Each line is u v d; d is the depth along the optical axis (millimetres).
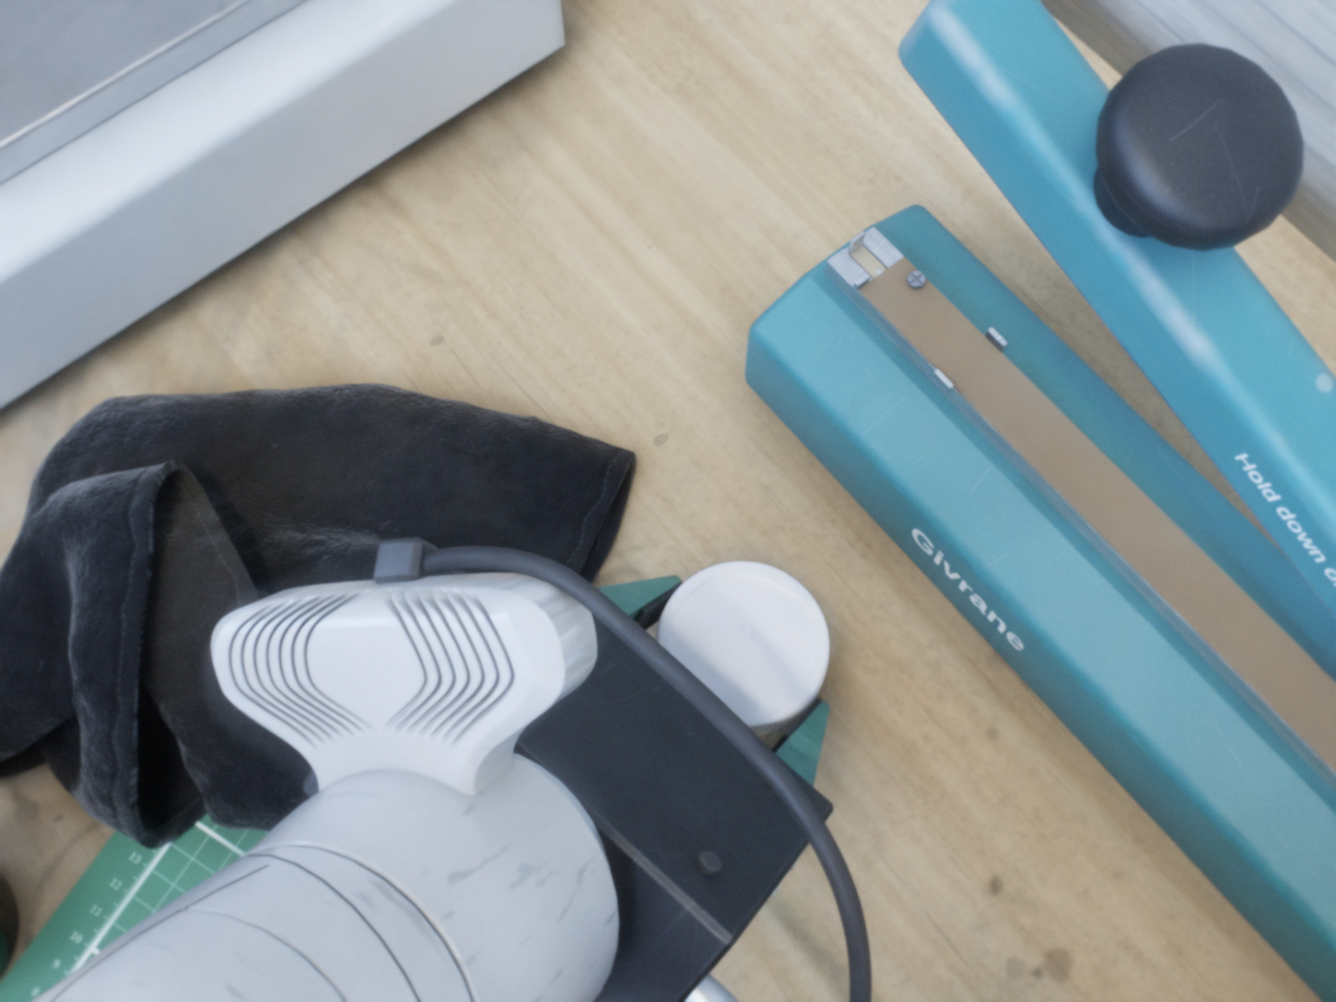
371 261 570
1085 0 737
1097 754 487
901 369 489
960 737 499
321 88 512
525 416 535
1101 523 457
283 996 234
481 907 274
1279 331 351
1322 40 628
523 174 587
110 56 488
